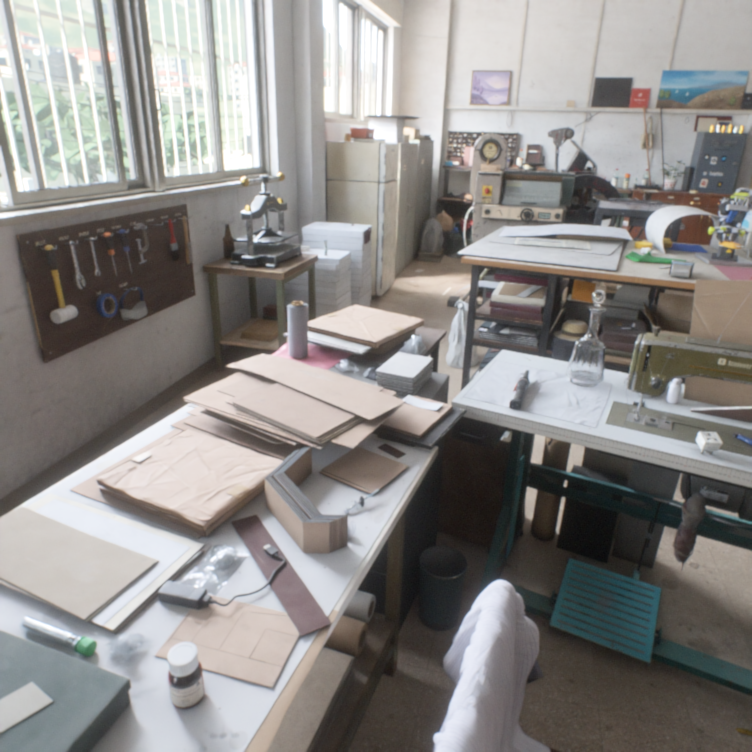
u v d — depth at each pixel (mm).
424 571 1826
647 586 1908
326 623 938
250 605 971
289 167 4712
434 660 1793
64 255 2487
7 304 2275
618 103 7485
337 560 1084
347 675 1445
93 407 2821
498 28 7540
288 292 4296
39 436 2514
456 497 2230
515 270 3097
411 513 1768
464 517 2245
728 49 7027
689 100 7274
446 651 1826
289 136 4638
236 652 883
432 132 8072
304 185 4884
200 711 795
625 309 3295
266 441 1466
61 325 2519
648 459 1530
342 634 1505
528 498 2614
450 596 1835
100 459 1387
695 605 2038
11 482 2399
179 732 767
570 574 1972
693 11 6974
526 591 1973
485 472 2131
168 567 1037
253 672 851
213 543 1118
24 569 1013
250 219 3426
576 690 1709
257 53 4175
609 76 7434
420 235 7735
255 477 1250
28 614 943
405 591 1871
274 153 4464
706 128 7335
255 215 3465
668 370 1556
